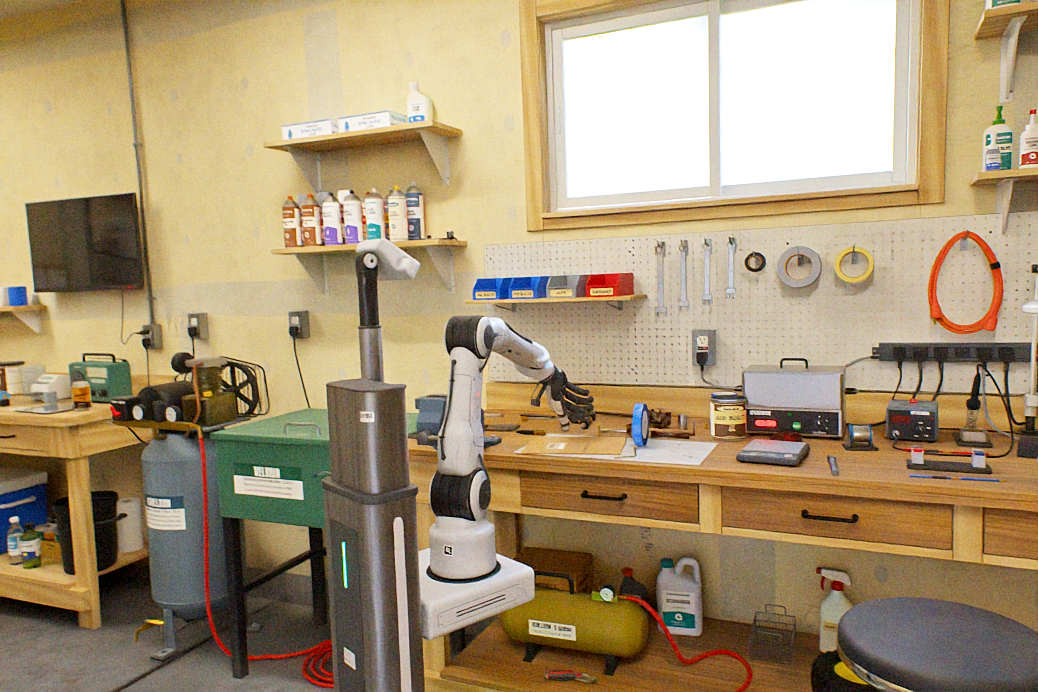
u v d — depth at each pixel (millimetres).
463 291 2981
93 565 3331
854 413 2427
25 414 3297
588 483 2128
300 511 2650
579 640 2372
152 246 3641
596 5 2646
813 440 2230
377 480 1519
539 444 2278
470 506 1706
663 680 2306
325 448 2579
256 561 3571
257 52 3273
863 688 2078
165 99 3512
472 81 2876
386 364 3165
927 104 2272
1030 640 1415
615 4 2629
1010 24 2080
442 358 3051
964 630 1453
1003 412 2264
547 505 2187
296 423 2677
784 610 2600
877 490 1792
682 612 2565
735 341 2551
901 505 1809
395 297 3113
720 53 2572
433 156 2872
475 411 1758
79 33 3687
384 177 3078
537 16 2735
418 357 3097
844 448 2121
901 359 2302
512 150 2838
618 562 2829
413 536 1558
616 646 2330
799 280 2383
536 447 2240
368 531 1511
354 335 3216
